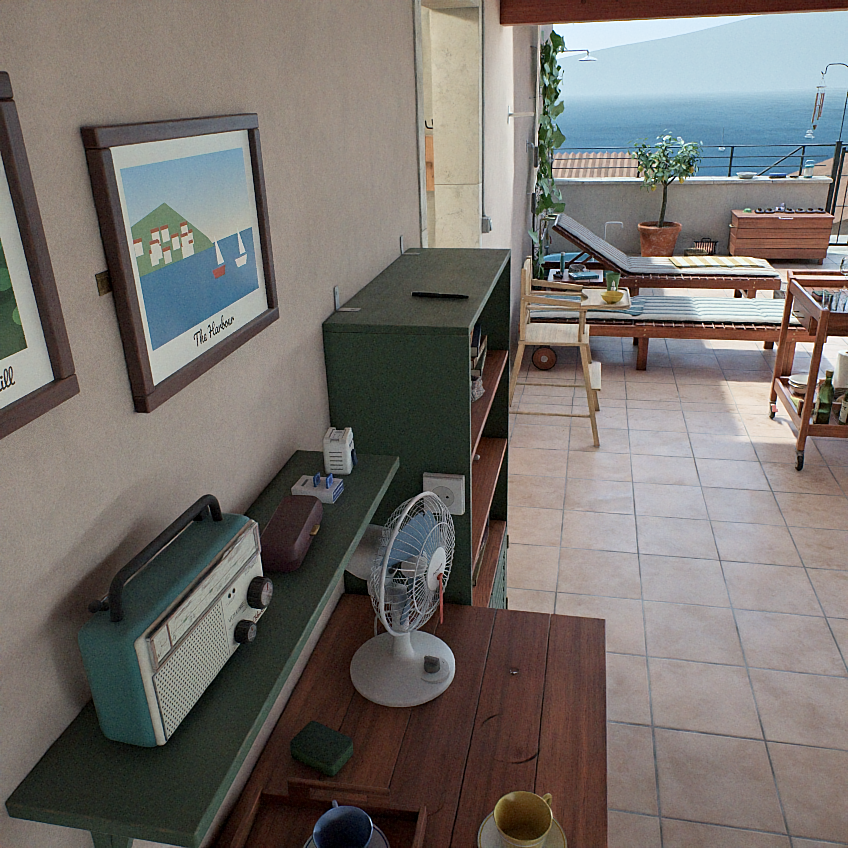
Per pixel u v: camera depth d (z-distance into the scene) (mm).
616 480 3790
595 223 8785
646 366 5298
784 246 7971
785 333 4242
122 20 859
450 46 3335
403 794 1275
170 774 766
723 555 3166
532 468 3935
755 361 5329
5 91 669
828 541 3240
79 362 817
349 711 1449
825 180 8127
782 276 7589
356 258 1766
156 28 925
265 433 1310
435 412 1585
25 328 723
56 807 734
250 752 1321
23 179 695
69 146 783
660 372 5181
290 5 1316
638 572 3073
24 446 743
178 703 799
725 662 2585
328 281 1585
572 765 1320
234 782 1263
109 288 859
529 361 5463
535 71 6354
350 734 1397
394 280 1884
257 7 1191
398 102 2061
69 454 809
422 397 1577
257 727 831
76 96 790
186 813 724
